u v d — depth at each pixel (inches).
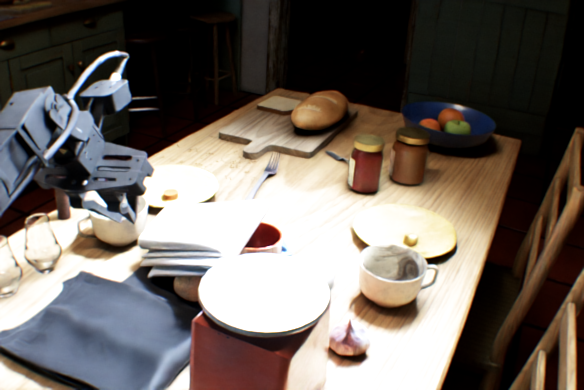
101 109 24.72
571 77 218.76
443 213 46.85
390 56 222.44
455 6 128.18
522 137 136.36
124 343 29.92
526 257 58.87
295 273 25.53
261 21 159.03
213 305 23.21
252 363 22.96
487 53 130.50
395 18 305.11
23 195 106.68
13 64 93.33
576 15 236.06
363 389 29.22
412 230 43.46
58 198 41.71
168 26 135.81
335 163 54.56
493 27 127.40
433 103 64.08
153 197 45.98
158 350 29.51
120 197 24.95
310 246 41.42
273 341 22.91
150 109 131.65
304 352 23.90
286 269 25.77
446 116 60.53
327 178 51.56
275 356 22.34
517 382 40.32
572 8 122.85
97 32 110.08
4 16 89.25
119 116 123.95
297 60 207.40
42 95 20.58
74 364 28.77
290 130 59.43
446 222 43.93
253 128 59.40
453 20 129.76
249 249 34.36
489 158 57.98
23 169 19.83
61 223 42.23
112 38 114.52
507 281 59.48
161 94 131.08
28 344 29.87
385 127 64.10
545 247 42.52
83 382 27.25
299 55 214.42
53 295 34.53
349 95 172.80
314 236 42.67
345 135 61.17
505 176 54.20
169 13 163.45
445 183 52.00
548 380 69.88
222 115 151.29
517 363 72.83
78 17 104.33
